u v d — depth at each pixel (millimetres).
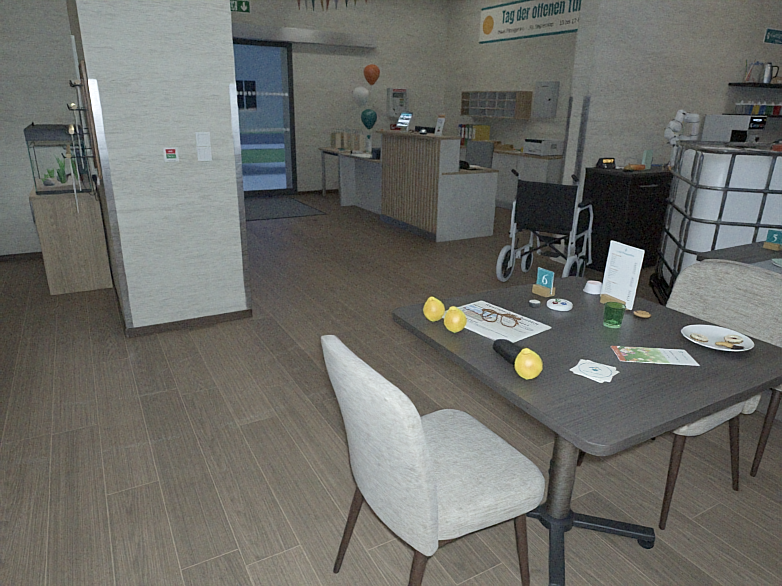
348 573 1729
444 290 4375
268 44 7719
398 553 1810
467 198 5924
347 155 7341
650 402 1301
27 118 4661
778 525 1969
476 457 1540
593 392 1341
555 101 7246
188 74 3121
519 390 1343
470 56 8666
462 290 4384
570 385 1372
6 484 2090
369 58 8574
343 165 7638
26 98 4617
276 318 3739
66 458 2248
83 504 1996
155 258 3332
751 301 1992
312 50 8105
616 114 4913
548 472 2217
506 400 2763
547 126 7480
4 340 3313
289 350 3264
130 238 3229
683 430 1806
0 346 3233
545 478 2190
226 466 2220
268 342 3365
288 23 7826
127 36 2923
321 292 4267
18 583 1668
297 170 8540
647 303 1962
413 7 8680
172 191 3266
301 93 8214
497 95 7867
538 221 4325
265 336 3450
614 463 2292
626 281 1875
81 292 4152
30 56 4547
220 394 2761
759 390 1408
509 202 7712
